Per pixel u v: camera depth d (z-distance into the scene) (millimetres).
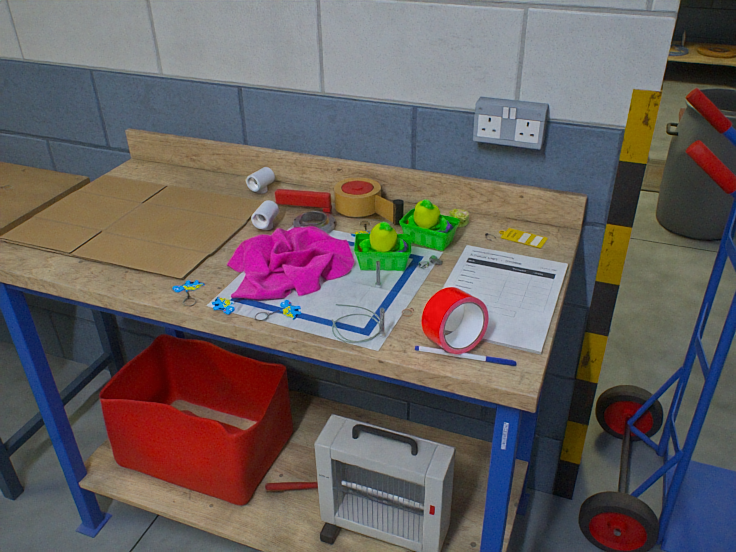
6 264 1410
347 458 1505
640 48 1297
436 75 1469
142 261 1398
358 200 1528
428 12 1406
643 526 1736
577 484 2032
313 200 1567
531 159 1490
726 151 2969
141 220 1548
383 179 1612
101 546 1877
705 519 1918
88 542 1888
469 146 1526
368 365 1157
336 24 1491
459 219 1443
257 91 1652
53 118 1939
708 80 5251
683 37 5374
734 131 1552
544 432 1884
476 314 1149
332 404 2050
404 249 1348
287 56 1573
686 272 2991
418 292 1304
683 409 2288
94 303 1341
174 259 1403
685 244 3192
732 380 2404
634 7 1265
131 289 1326
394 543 1605
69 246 1454
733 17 5295
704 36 5433
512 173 1523
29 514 1969
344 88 1563
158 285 1336
